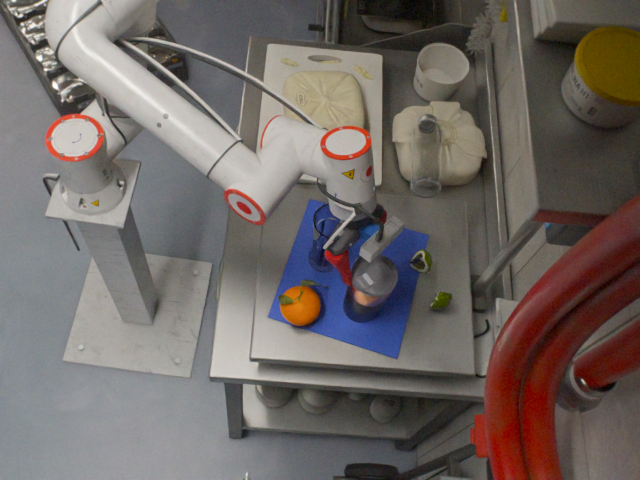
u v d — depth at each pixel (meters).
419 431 1.943
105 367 2.298
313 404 2.000
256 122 1.723
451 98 1.805
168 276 2.445
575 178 0.760
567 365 0.961
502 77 1.706
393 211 1.538
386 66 1.836
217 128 1.094
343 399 2.113
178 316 2.383
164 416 2.243
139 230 2.529
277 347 1.378
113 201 1.592
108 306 2.379
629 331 0.862
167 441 2.209
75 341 2.316
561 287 0.769
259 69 1.797
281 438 2.241
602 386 0.986
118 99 1.084
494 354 0.976
